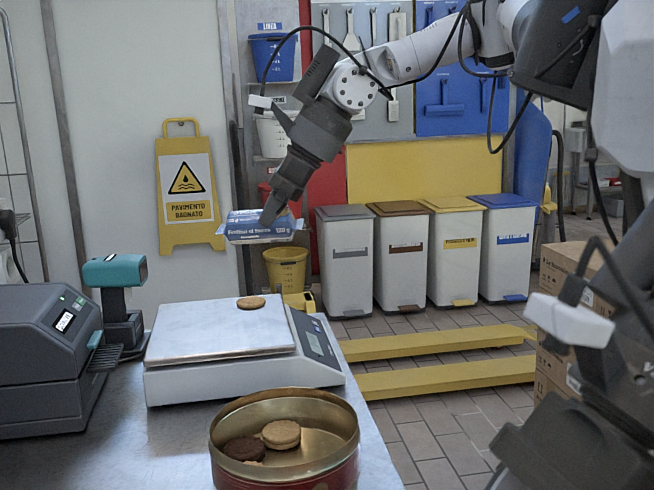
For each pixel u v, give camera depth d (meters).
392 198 3.900
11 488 0.763
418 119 3.750
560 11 0.662
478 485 2.073
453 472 2.147
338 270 3.482
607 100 0.567
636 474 0.373
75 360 0.856
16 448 0.850
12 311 0.879
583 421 0.406
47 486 0.764
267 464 0.788
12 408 0.850
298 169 0.967
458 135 3.828
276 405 0.861
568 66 0.678
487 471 2.145
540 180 3.854
